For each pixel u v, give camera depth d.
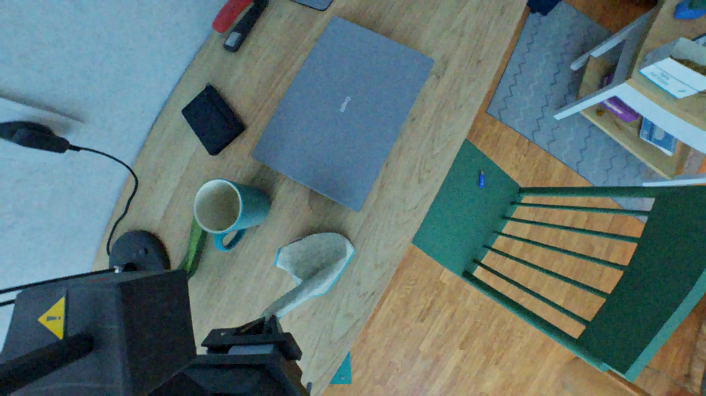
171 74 0.365
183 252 0.360
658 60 0.637
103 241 0.360
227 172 0.367
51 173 0.255
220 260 0.360
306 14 0.380
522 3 0.384
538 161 1.126
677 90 0.664
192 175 0.366
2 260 0.252
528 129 1.129
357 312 0.356
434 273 1.099
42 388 0.057
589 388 0.911
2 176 0.220
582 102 0.937
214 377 0.119
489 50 0.378
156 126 0.371
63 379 0.057
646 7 1.179
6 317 0.284
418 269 1.100
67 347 0.051
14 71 0.197
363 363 1.077
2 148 0.208
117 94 0.293
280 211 0.364
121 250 0.340
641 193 0.336
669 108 0.695
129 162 0.370
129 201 0.360
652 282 0.264
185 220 0.363
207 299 0.356
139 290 0.065
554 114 1.126
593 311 1.086
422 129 0.370
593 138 1.128
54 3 0.198
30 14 0.191
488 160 0.666
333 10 0.381
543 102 1.137
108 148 0.318
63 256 0.312
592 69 0.999
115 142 0.326
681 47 0.638
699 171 1.126
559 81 1.144
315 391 0.349
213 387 0.112
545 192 0.561
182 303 0.082
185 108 0.352
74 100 0.244
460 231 0.656
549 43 1.155
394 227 0.363
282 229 0.362
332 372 0.351
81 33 0.220
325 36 0.354
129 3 0.245
